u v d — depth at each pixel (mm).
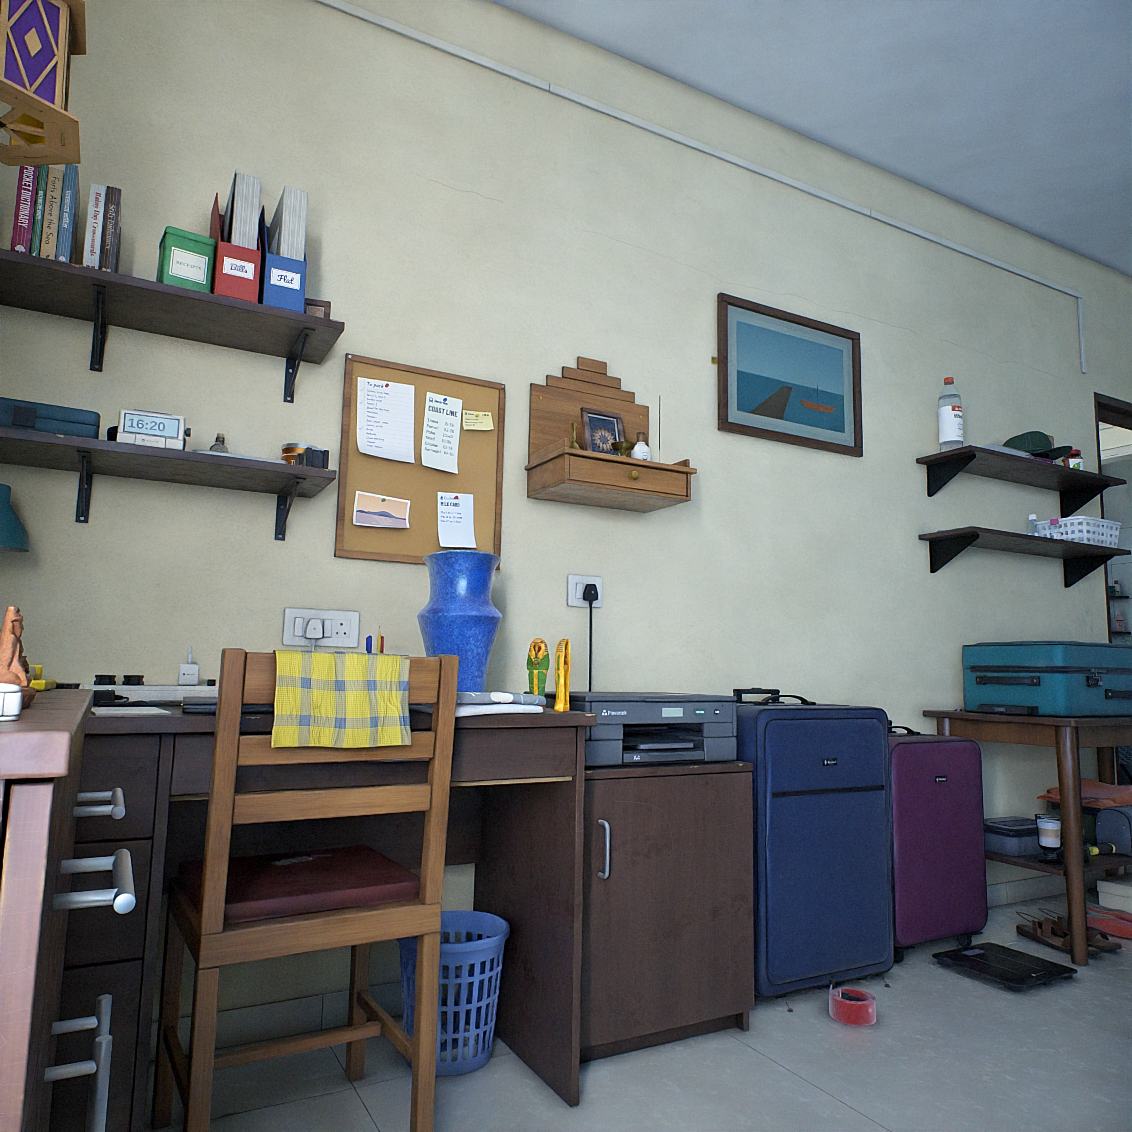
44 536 1771
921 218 3303
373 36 2250
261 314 1798
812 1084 1723
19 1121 387
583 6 2456
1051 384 3620
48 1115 875
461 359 2280
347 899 1408
